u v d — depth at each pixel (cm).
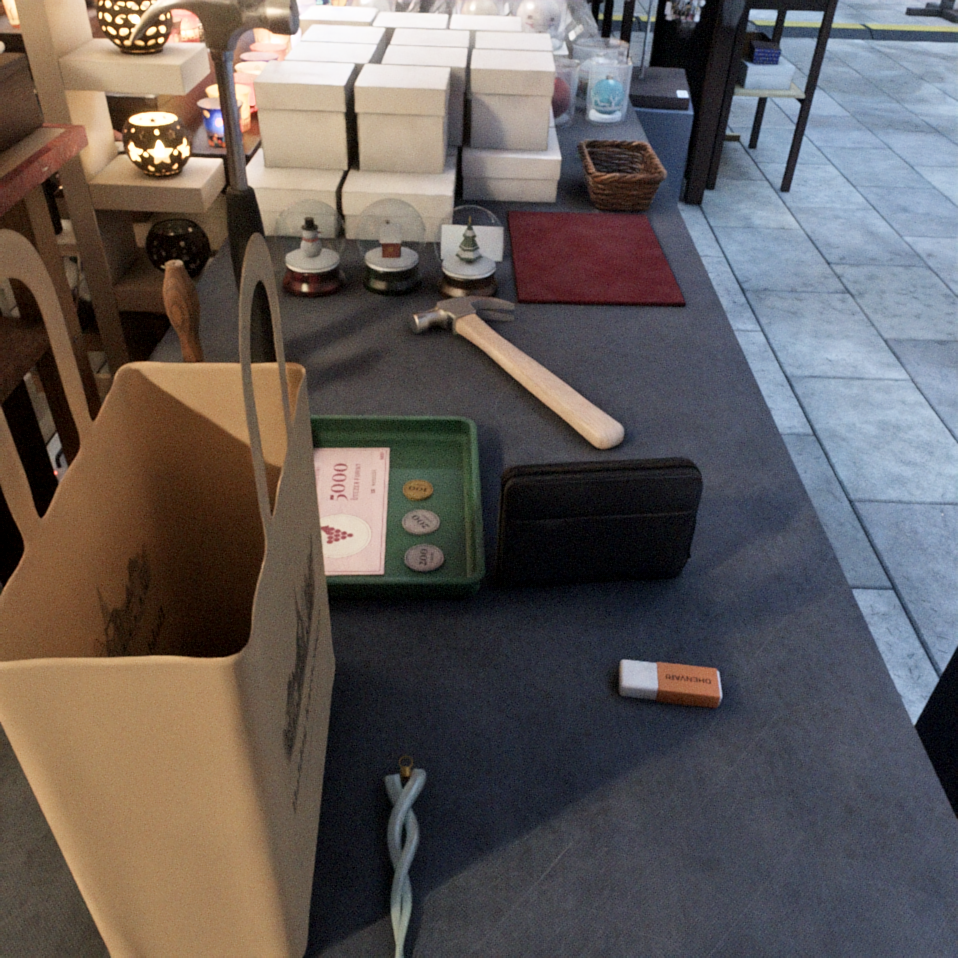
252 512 48.4
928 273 329.7
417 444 75.2
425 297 98.6
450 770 50.3
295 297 97.6
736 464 75.0
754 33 409.0
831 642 59.1
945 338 288.3
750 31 427.6
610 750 51.7
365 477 71.1
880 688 56.1
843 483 223.6
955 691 75.1
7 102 88.4
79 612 36.7
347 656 56.7
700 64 376.4
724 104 374.0
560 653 57.5
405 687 54.9
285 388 37.0
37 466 143.1
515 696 54.6
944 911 44.7
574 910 44.1
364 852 46.2
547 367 87.1
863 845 47.4
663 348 90.9
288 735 37.4
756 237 352.8
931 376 268.2
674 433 78.5
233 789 32.4
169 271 65.9
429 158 112.2
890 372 269.3
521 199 123.6
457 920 43.5
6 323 98.9
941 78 582.1
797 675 56.7
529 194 123.1
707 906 44.5
